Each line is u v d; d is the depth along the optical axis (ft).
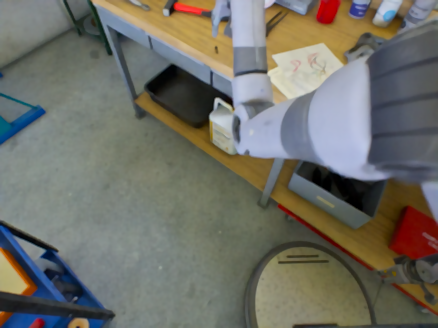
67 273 3.948
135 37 3.861
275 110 1.176
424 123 0.504
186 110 5.489
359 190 4.565
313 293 3.449
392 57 0.555
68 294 3.463
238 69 1.609
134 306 4.084
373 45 2.843
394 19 3.349
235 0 1.594
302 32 3.172
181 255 4.498
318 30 3.199
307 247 3.762
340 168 0.791
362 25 3.268
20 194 5.053
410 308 4.124
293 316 3.308
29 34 7.105
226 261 4.456
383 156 0.581
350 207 3.852
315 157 0.926
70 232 4.679
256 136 1.331
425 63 0.505
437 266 2.208
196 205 4.985
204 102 5.617
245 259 4.478
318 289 3.475
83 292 3.816
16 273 2.741
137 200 5.022
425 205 4.448
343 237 4.140
